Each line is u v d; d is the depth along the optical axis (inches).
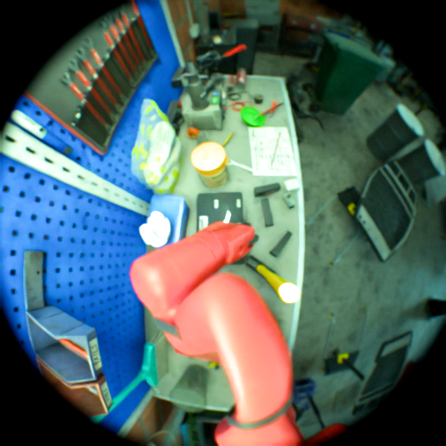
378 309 48.43
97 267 14.44
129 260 20.82
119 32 8.69
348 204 54.75
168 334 6.12
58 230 9.52
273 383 3.13
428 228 51.17
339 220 57.96
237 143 28.32
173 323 5.87
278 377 3.31
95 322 12.66
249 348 3.74
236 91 31.32
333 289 53.18
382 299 49.09
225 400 19.43
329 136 65.40
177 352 20.14
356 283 52.43
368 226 29.60
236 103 30.27
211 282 5.36
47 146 7.06
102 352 12.29
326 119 67.50
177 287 6.32
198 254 8.04
